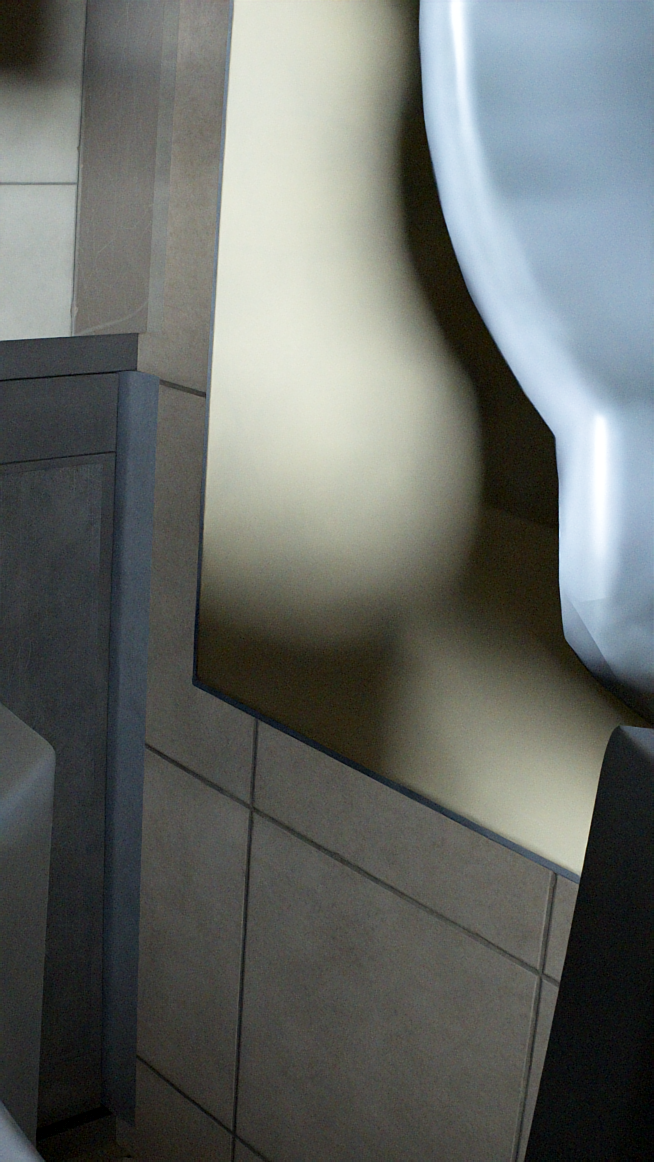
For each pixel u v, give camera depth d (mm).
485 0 157
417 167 299
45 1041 1888
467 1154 1484
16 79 1494
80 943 1885
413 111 297
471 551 302
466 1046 1465
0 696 1723
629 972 91
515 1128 1429
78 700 1792
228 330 348
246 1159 1768
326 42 313
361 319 316
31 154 1527
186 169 1601
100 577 1770
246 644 359
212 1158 1822
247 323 343
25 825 70
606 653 154
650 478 155
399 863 1500
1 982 68
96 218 1594
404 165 301
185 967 1803
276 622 350
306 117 320
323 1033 1626
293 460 338
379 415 316
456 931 1454
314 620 340
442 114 159
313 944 1617
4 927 67
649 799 92
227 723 1675
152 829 1813
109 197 1597
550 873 1355
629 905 93
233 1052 1755
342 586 331
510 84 160
